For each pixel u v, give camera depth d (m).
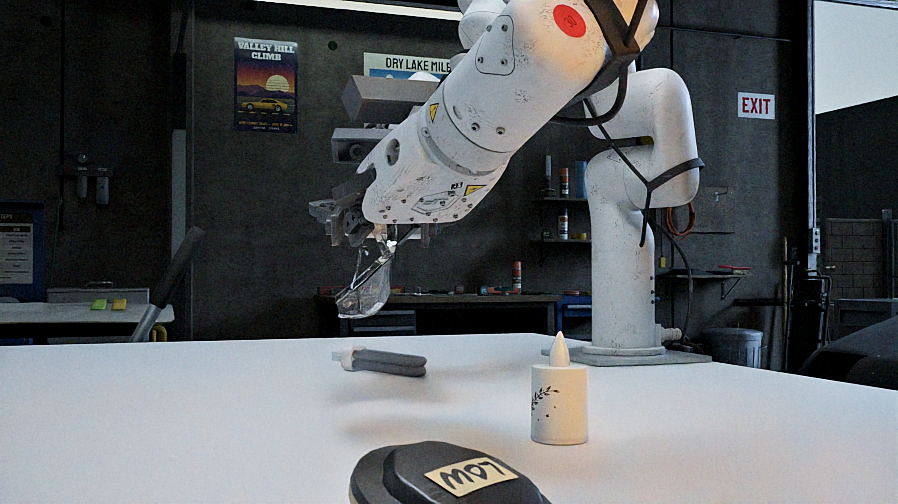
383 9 5.668
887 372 2.604
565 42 0.564
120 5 5.653
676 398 0.939
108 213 5.610
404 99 0.715
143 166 5.683
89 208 5.574
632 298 1.318
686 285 7.000
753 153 7.229
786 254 7.321
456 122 0.631
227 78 5.865
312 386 1.036
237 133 5.880
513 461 0.628
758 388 1.019
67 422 0.789
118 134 5.637
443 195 0.716
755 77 7.247
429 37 6.331
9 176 5.428
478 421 0.795
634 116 1.277
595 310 1.349
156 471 0.596
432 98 0.658
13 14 5.449
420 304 5.572
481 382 1.073
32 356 1.399
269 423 0.784
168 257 5.598
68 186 5.536
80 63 5.570
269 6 5.963
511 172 6.523
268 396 0.953
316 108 6.056
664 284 6.935
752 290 7.205
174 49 5.623
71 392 0.984
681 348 6.598
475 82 0.603
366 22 6.181
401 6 5.715
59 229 5.461
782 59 7.338
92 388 1.018
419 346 1.586
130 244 5.650
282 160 5.975
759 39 7.266
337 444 0.689
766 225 7.260
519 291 6.392
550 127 6.633
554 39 0.561
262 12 5.947
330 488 0.550
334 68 6.102
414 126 0.671
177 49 5.406
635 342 1.318
